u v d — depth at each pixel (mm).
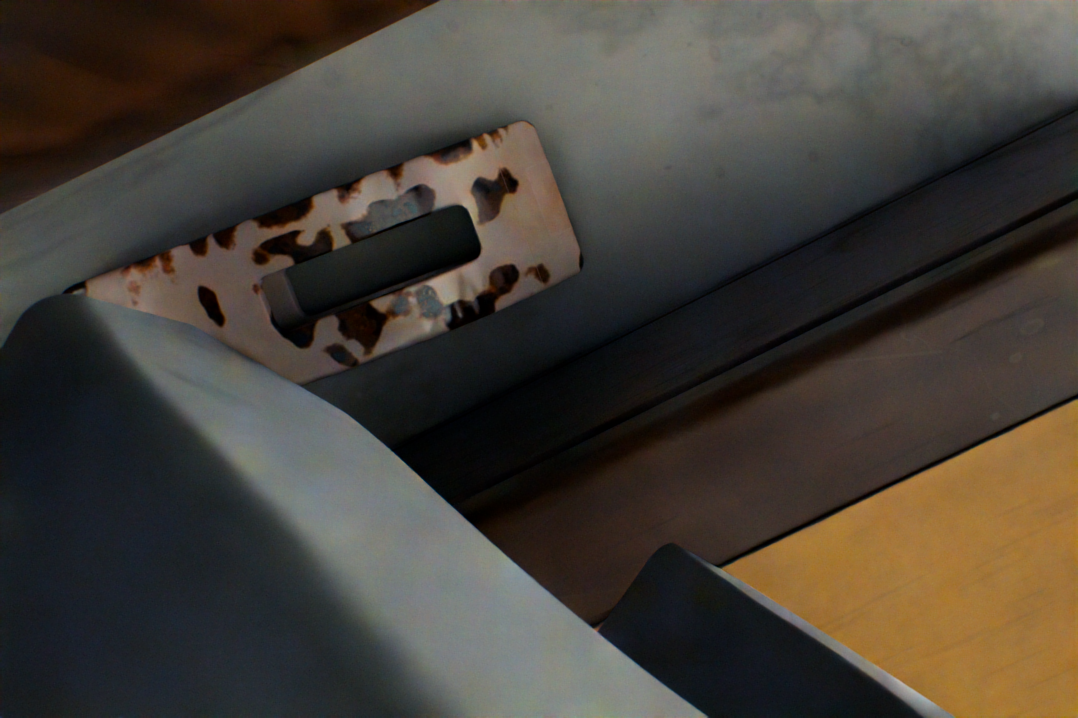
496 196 326
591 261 350
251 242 316
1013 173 291
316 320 318
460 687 82
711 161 346
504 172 328
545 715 85
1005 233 247
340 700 82
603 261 350
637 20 341
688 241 349
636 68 343
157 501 95
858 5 339
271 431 109
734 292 321
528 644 93
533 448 265
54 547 103
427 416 358
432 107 346
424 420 358
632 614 178
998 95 341
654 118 345
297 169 350
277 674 85
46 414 113
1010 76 340
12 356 129
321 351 318
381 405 358
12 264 356
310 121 348
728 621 158
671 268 350
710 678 157
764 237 348
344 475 106
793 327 253
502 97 345
